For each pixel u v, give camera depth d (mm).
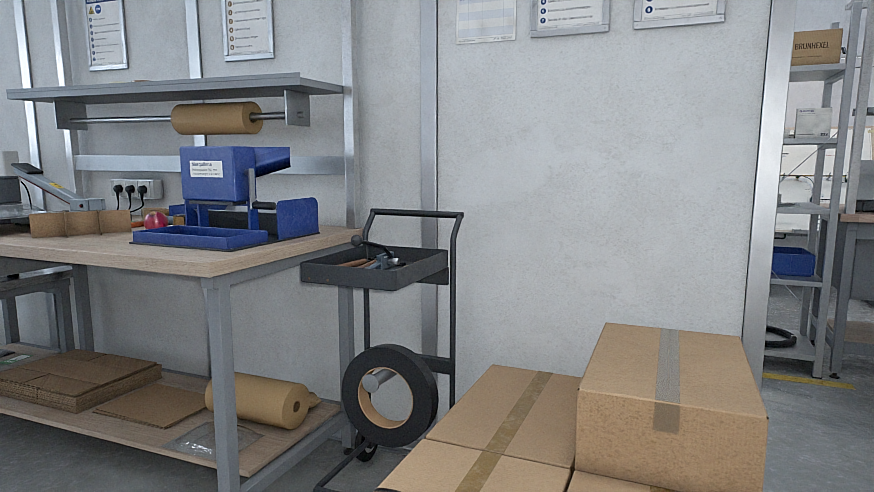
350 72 2099
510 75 1950
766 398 2851
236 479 1693
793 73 3027
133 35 2575
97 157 2680
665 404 1265
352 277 1647
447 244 2127
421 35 2042
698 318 1827
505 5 1922
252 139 2404
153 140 2618
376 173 2200
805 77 3184
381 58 2125
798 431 2514
